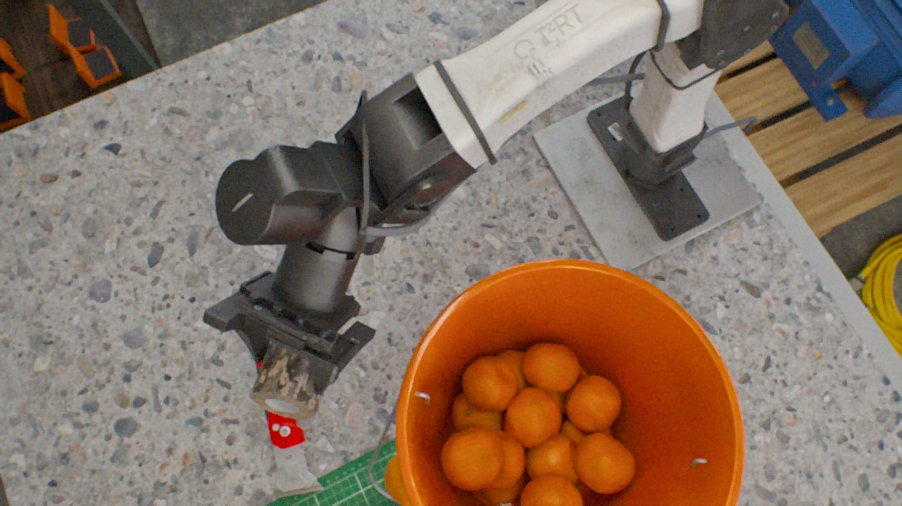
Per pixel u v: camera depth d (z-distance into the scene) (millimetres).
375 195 460
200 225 814
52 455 733
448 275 800
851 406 760
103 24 1308
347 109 864
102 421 745
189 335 774
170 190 827
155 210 819
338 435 744
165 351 768
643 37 418
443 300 791
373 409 752
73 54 1583
